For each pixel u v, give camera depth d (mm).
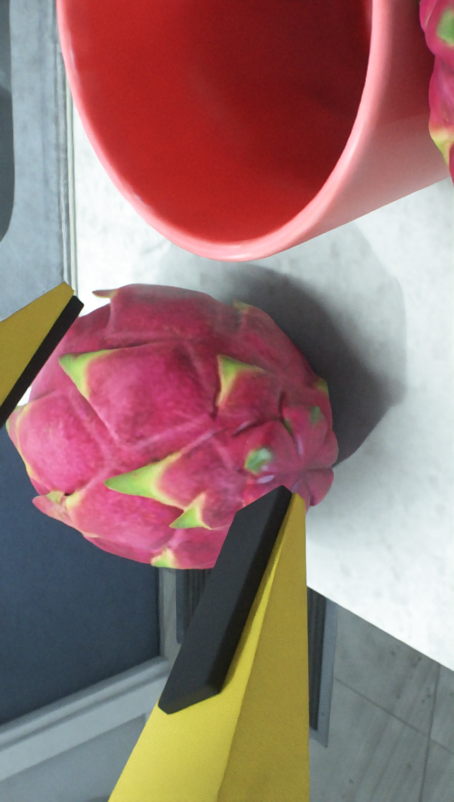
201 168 264
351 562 374
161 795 111
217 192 258
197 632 127
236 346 321
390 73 190
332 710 1893
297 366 330
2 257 504
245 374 313
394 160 210
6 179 673
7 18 924
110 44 265
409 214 317
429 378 327
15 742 2053
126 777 119
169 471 309
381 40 186
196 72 275
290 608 126
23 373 119
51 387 335
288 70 288
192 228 245
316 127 283
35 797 2146
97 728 2171
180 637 2203
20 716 2087
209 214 250
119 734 2244
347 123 287
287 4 288
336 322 351
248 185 261
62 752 2154
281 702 116
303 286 359
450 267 310
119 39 265
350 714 1857
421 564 349
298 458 311
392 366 337
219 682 117
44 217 466
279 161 271
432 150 220
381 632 1745
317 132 282
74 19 259
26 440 339
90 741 2196
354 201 214
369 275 335
